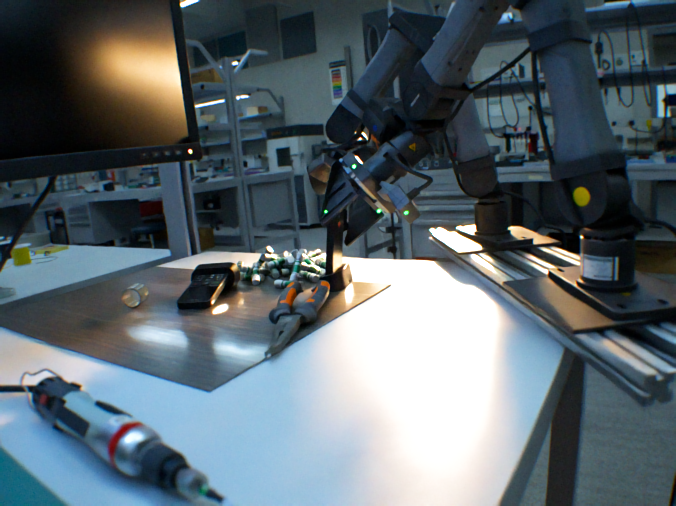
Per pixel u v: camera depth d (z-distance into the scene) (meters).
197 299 0.763
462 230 0.977
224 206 4.857
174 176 1.187
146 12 0.683
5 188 6.709
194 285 0.814
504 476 0.317
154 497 0.324
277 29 7.302
